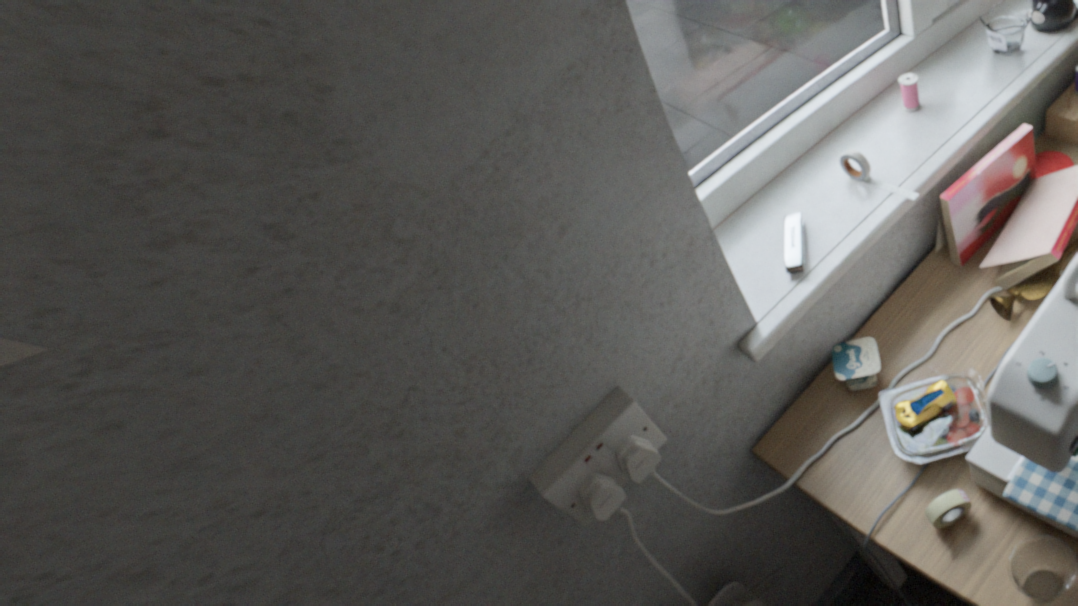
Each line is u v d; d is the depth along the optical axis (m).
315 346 0.326
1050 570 0.692
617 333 0.570
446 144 0.364
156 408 0.290
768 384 0.824
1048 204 1.031
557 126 0.450
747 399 0.792
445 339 0.396
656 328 0.618
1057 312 0.629
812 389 0.874
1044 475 0.701
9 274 0.250
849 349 0.866
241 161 0.280
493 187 0.409
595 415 0.555
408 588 0.419
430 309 0.380
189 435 0.301
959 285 1.019
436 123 0.353
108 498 0.292
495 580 0.483
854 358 0.855
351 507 0.369
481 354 0.428
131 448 0.290
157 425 0.293
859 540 1.024
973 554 0.707
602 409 0.561
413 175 0.348
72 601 0.298
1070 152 1.258
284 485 0.338
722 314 0.706
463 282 0.401
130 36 0.248
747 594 0.800
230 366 0.302
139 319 0.276
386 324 0.355
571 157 0.472
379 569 0.397
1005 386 0.582
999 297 0.950
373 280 0.342
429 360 0.388
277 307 0.308
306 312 0.318
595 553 0.594
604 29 0.462
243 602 0.346
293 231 0.302
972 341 0.941
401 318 0.363
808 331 0.871
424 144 0.349
